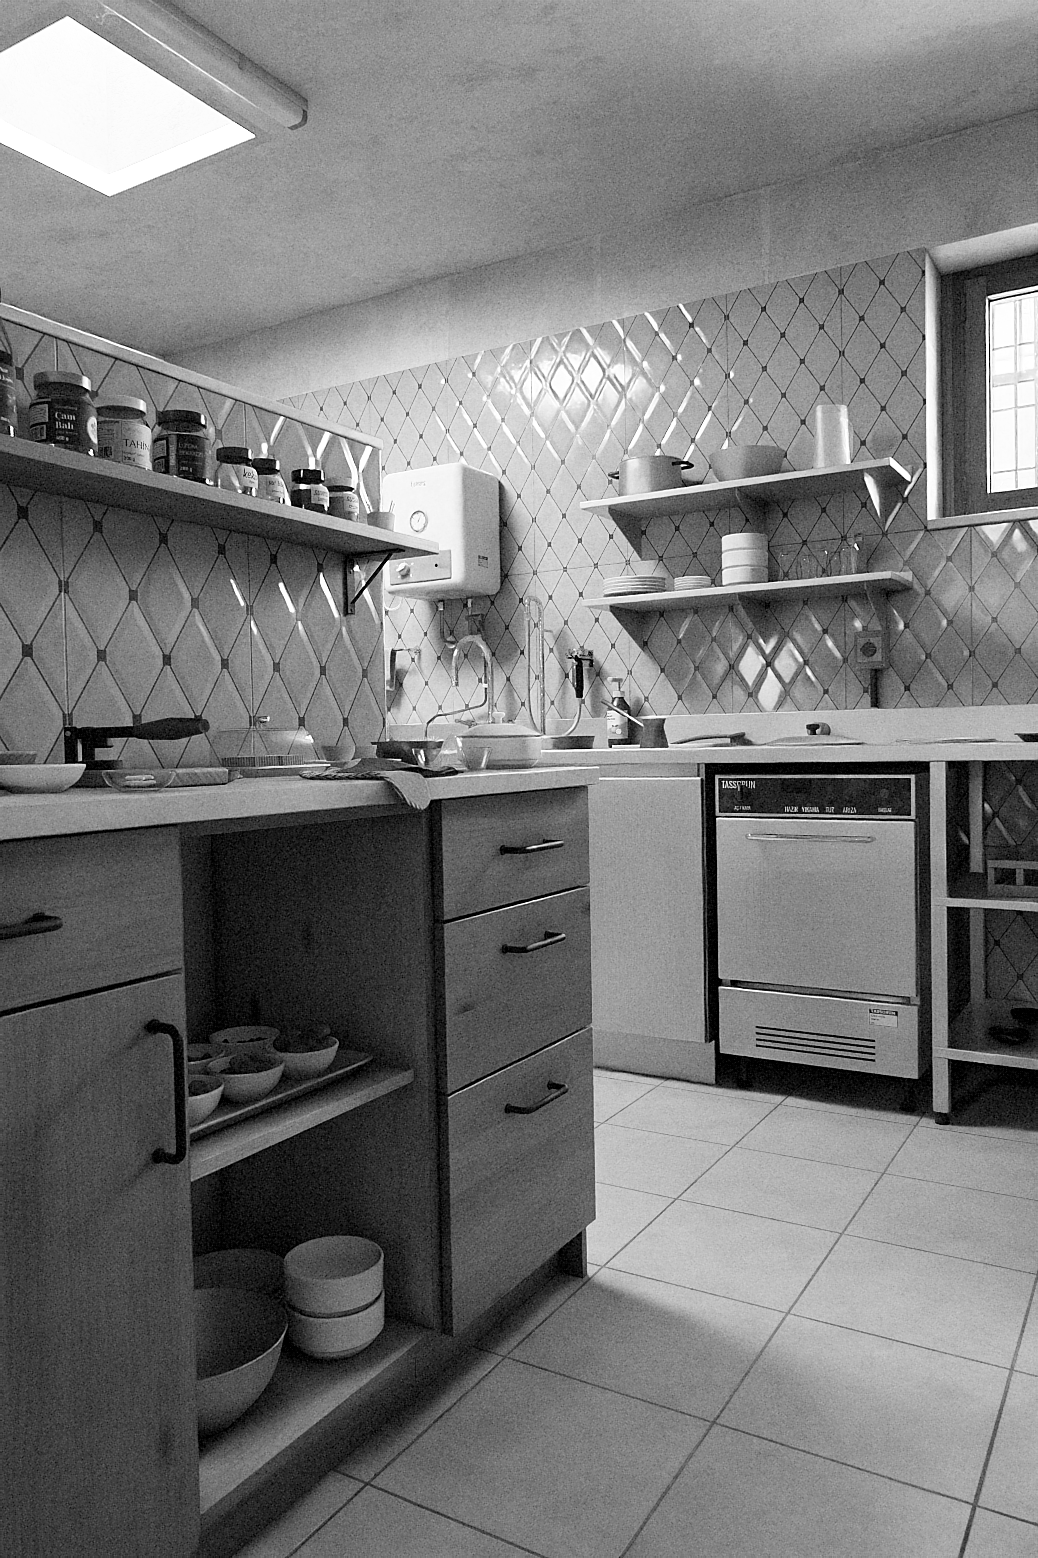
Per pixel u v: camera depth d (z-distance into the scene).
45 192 3.340
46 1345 0.992
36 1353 0.984
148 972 1.091
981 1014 2.927
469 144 3.120
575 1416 1.525
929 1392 1.564
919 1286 1.865
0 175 3.236
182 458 1.548
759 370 3.404
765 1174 2.356
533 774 1.694
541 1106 1.675
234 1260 1.655
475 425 3.942
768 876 2.827
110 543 1.574
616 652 3.687
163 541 1.656
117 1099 1.059
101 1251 1.043
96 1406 1.038
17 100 3.103
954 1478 1.382
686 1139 2.572
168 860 1.113
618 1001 3.046
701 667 3.535
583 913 1.877
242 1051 1.509
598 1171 2.391
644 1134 2.610
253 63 2.721
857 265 3.243
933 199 3.142
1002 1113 2.704
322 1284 1.442
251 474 1.665
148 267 3.873
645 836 2.987
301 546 1.914
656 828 2.969
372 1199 1.583
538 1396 1.573
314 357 4.330
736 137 3.111
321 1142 1.629
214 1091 1.299
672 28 2.629
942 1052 2.623
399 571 3.774
